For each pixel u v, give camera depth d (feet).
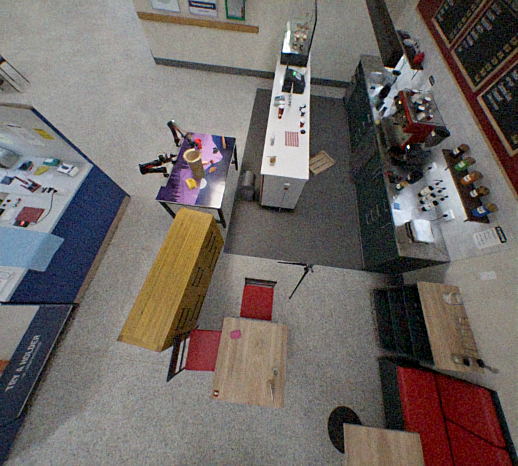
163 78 15.474
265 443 6.890
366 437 5.281
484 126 6.421
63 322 7.805
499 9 6.352
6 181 7.541
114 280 8.917
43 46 16.479
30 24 17.850
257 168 12.115
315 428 7.127
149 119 13.444
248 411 7.231
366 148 10.427
